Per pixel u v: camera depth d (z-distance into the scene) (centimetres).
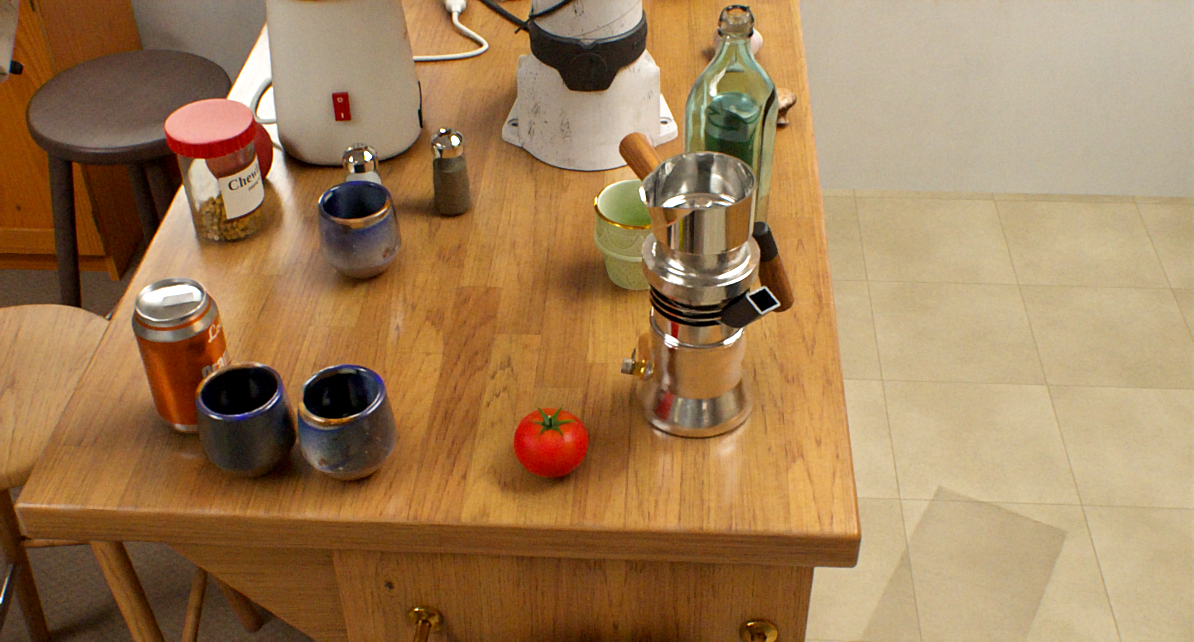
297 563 120.1
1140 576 222.7
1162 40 282.1
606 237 124.5
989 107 294.1
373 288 128.7
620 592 113.3
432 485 109.1
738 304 103.9
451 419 115.0
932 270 285.7
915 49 286.6
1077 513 233.4
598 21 134.6
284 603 123.6
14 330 169.7
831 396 116.5
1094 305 276.2
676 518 106.1
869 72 290.5
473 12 171.4
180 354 107.5
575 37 135.7
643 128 144.3
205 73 218.2
